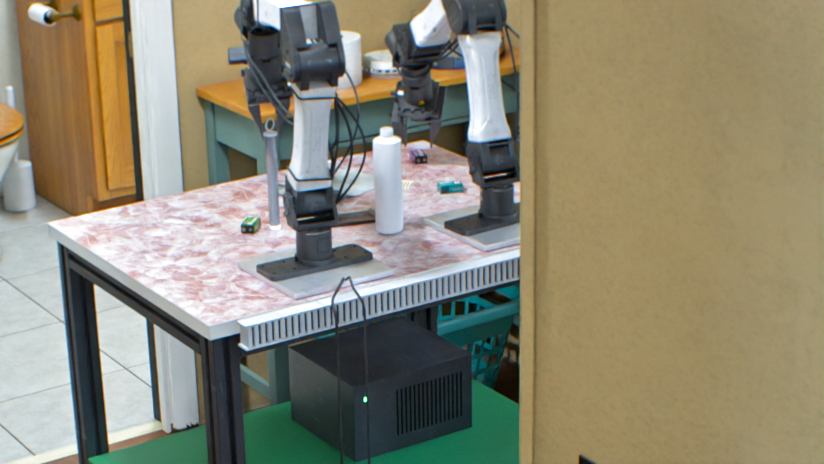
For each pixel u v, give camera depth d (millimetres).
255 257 3407
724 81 1974
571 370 2351
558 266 2317
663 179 2104
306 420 3900
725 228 2037
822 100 1859
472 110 3486
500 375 4708
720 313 2081
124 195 5741
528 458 2476
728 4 1936
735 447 2119
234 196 3756
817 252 1924
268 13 3271
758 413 2070
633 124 2122
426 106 3787
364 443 3762
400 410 3780
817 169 1892
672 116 2061
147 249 3501
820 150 1881
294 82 3151
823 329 1947
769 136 1939
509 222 3514
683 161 2066
